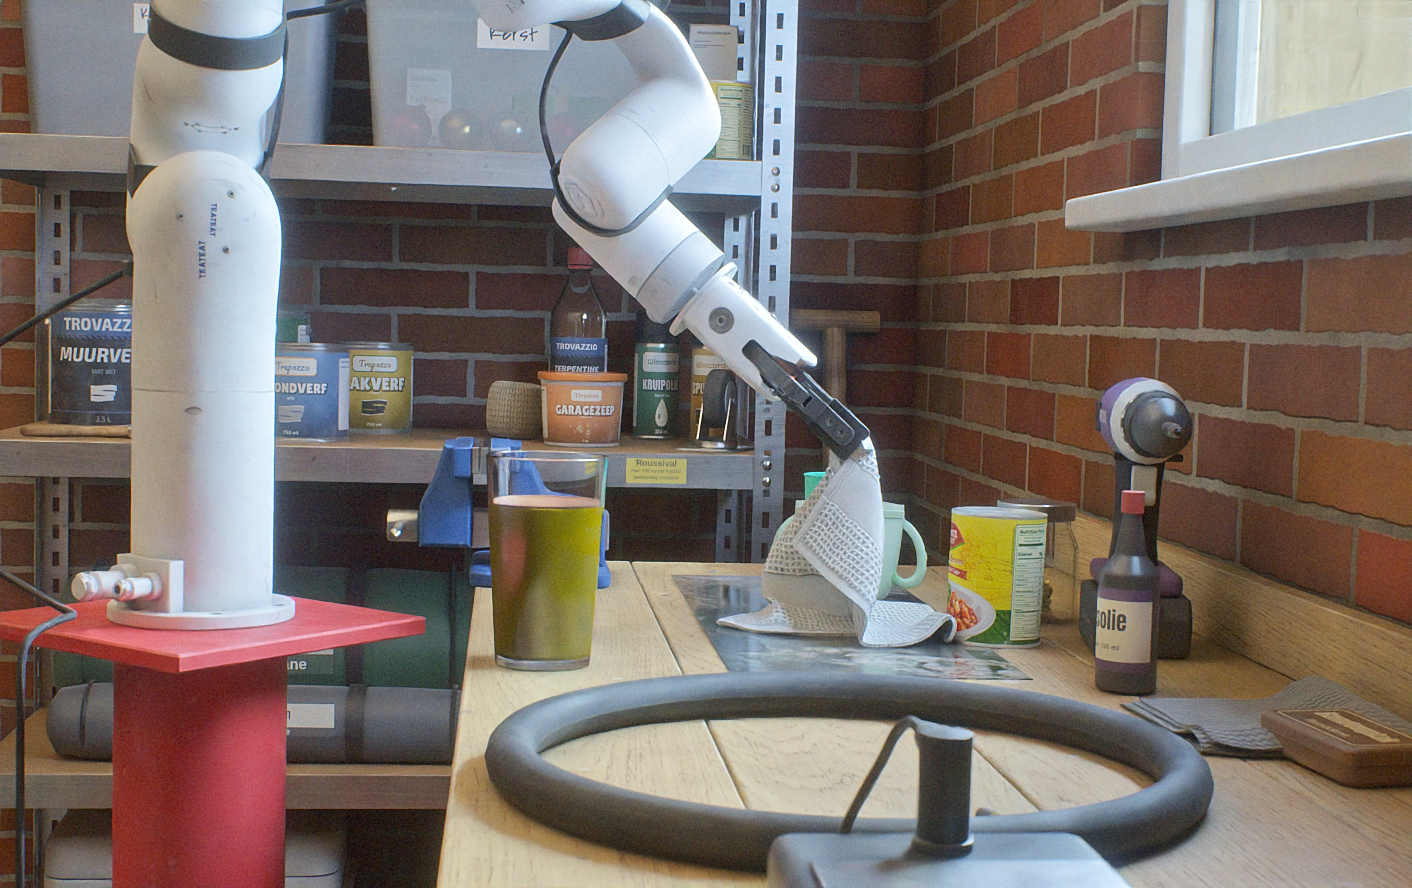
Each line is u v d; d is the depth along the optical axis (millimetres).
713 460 2446
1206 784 1000
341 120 2777
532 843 930
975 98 2541
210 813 1312
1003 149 2390
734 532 2875
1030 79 2271
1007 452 2342
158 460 1306
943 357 2698
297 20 2433
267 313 1328
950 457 2643
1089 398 2015
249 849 1330
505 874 878
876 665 1433
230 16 1294
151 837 1312
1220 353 1646
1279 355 1519
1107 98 1974
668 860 908
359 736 2446
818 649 1496
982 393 2471
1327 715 1174
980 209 2501
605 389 2496
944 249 2705
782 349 1527
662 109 1505
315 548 2816
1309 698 1271
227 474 1312
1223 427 1635
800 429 2878
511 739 1030
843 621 1600
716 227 2844
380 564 2827
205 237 1287
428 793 2437
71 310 2544
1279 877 908
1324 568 1428
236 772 1319
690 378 2856
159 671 1303
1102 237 1981
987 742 1184
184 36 1285
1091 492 2001
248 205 1297
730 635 1550
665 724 1210
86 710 2426
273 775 1346
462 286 2811
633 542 2864
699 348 2600
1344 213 1406
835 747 1160
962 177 2605
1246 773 1121
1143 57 1876
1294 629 1425
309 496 2809
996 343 2405
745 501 2837
